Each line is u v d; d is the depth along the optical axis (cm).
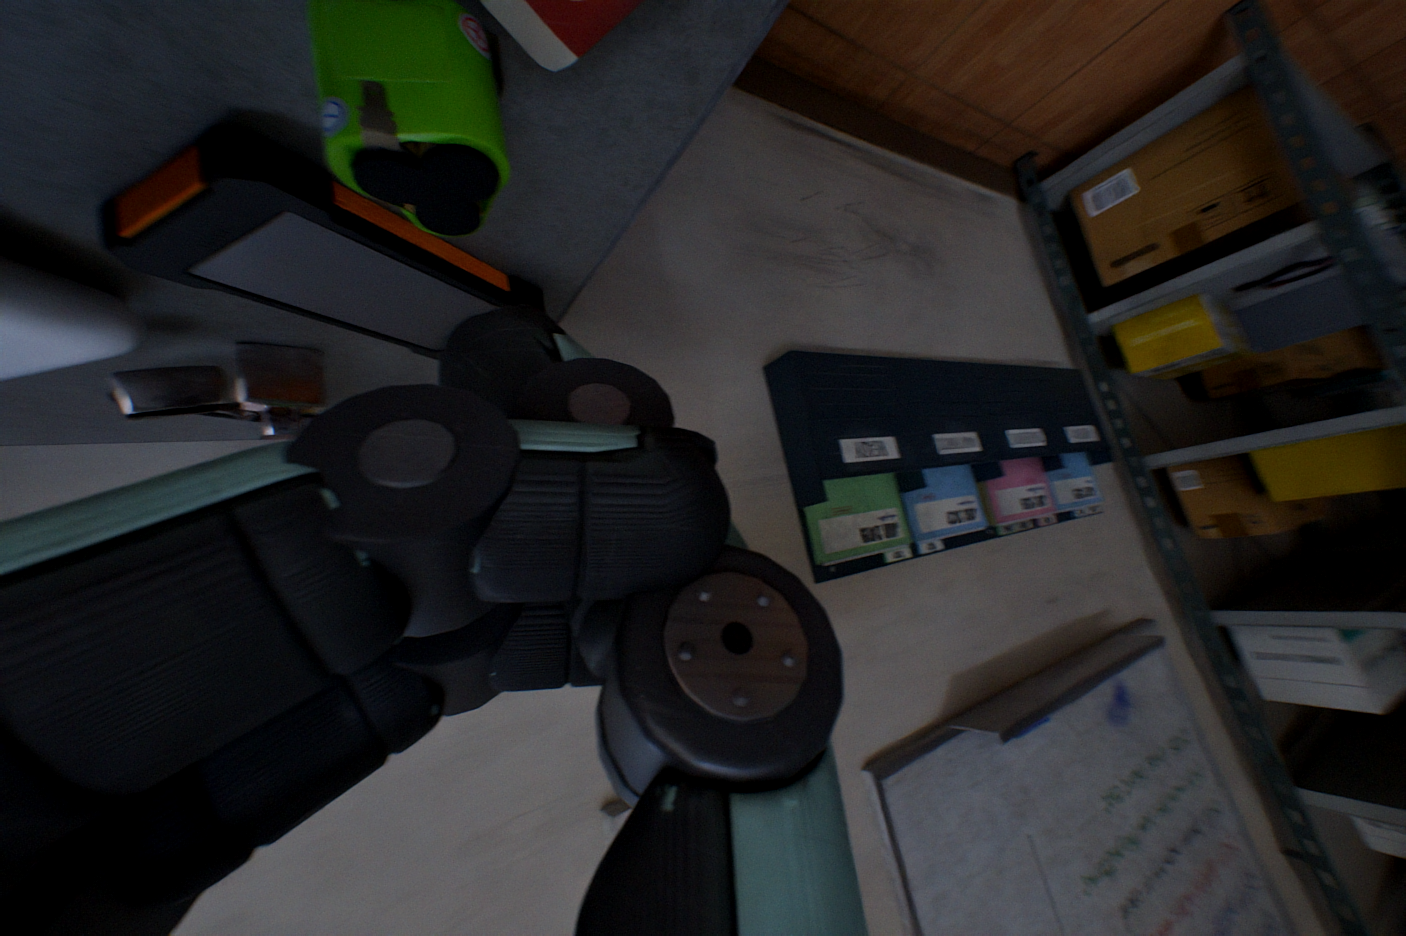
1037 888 84.5
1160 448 165.4
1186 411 185.5
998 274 142.5
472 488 5.6
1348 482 121.4
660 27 18.3
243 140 19.2
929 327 117.7
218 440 44.9
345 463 5.5
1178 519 156.8
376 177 15.7
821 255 103.9
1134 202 145.0
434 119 15.1
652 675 5.8
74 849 5.7
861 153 122.1
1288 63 128.3
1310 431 118.8
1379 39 150.2
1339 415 268.7
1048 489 119.8
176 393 29.3
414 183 16.1
